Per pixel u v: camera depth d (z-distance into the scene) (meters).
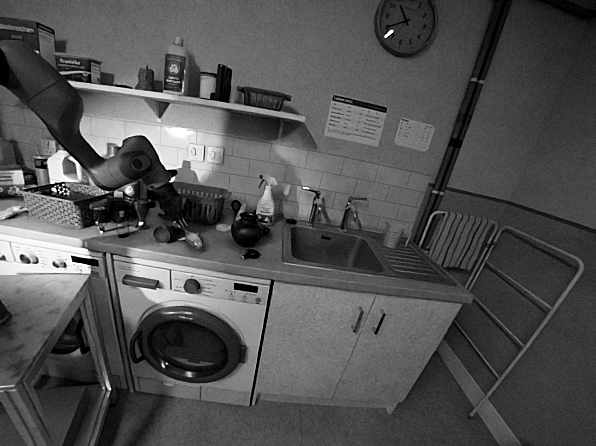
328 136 1.266
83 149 0.644
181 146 1.258
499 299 1.387
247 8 1.036
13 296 0.651
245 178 1.333
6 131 1.189
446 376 1.584
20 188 1.001
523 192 1.337
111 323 0.963
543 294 1.142
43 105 0.492
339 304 0.939
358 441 1.123
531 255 1.238
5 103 1.134
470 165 1.334
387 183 1.359
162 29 1.056
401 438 1.162
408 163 1.327
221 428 1.078
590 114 1.030
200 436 1.028
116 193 1.109
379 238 1.375
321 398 1.254
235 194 1.366
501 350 1.308
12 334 0.544
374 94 1.191
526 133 1.266
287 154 1.290
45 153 1.211
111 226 0.924
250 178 1.334
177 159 1.283
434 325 1.000
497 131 1.262
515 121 1.241
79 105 0.549
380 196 1.387
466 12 1.047
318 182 1.350
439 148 1.297
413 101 1.204
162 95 0.962
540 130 1.260
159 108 1.185
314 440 1.100
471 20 1.060
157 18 1.038
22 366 0.483
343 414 1.245
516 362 1.208
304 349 1.029
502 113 1.226
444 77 1.159
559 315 1.052
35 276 0.747
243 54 1.111
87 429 0.846
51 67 0.490
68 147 0.611
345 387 1.140
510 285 1.332
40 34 0.919
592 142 1.013
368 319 0.973
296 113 1.222
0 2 0.975
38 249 0.819
